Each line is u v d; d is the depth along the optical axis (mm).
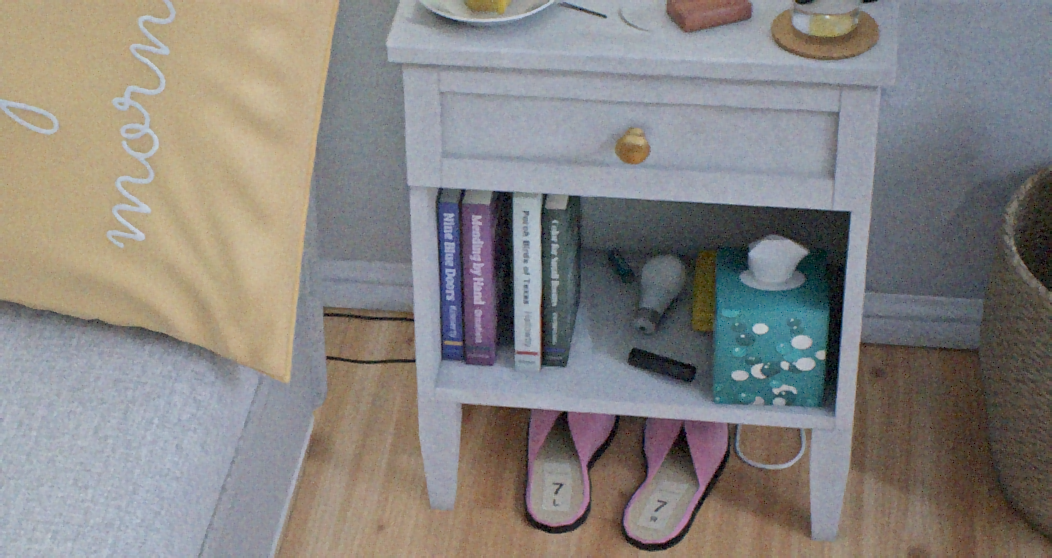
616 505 2938
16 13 2385
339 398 3123
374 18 3018
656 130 2579
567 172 2618
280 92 2386
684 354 2859
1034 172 2971
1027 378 2725
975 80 2916
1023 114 2930
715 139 2572
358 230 3199
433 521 2935
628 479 2973
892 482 2941
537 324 2810
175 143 2383
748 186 2587
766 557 2855
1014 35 2874
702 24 2536
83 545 2263
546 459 2987
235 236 2407
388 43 2558
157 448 2379
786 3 2572
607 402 2804
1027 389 2730
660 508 2906
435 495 2937
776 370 2750
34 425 2394
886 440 3000
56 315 2529
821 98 2513
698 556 2863
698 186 2598
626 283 2970
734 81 2520
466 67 2569
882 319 3117
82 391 2432
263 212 2405
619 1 2594
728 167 2588
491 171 2635
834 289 2937
